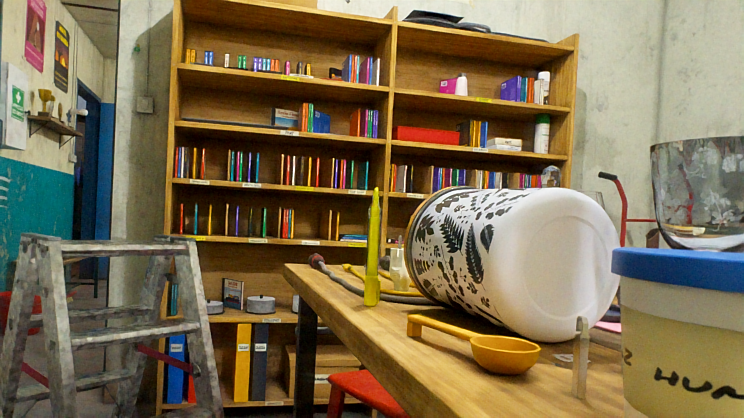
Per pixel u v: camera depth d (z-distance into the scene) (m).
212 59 2.166
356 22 2.166
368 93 2.225
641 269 0.207
